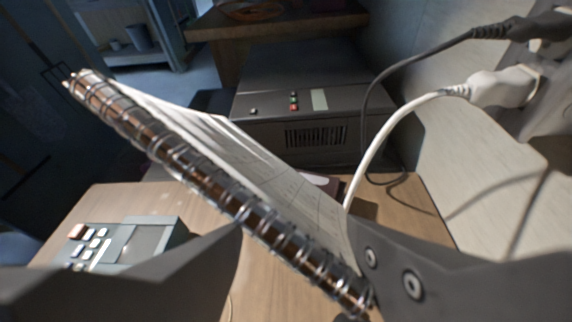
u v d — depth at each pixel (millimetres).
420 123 430
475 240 303
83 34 1515
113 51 2868
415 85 443
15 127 1133
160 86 2590
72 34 1373
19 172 1093
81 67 1492
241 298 308
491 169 273
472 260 51
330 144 455
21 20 1176
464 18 307
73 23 1450
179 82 2622
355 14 677
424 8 401
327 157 479
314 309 292
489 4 266
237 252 91
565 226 198
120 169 1638
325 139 443
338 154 473
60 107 1351
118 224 376
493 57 264
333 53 587
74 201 1411
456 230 340
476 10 286
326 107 409
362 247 84
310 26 700
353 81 470
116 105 91
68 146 1388
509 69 182
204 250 65
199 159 86
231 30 714
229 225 90
